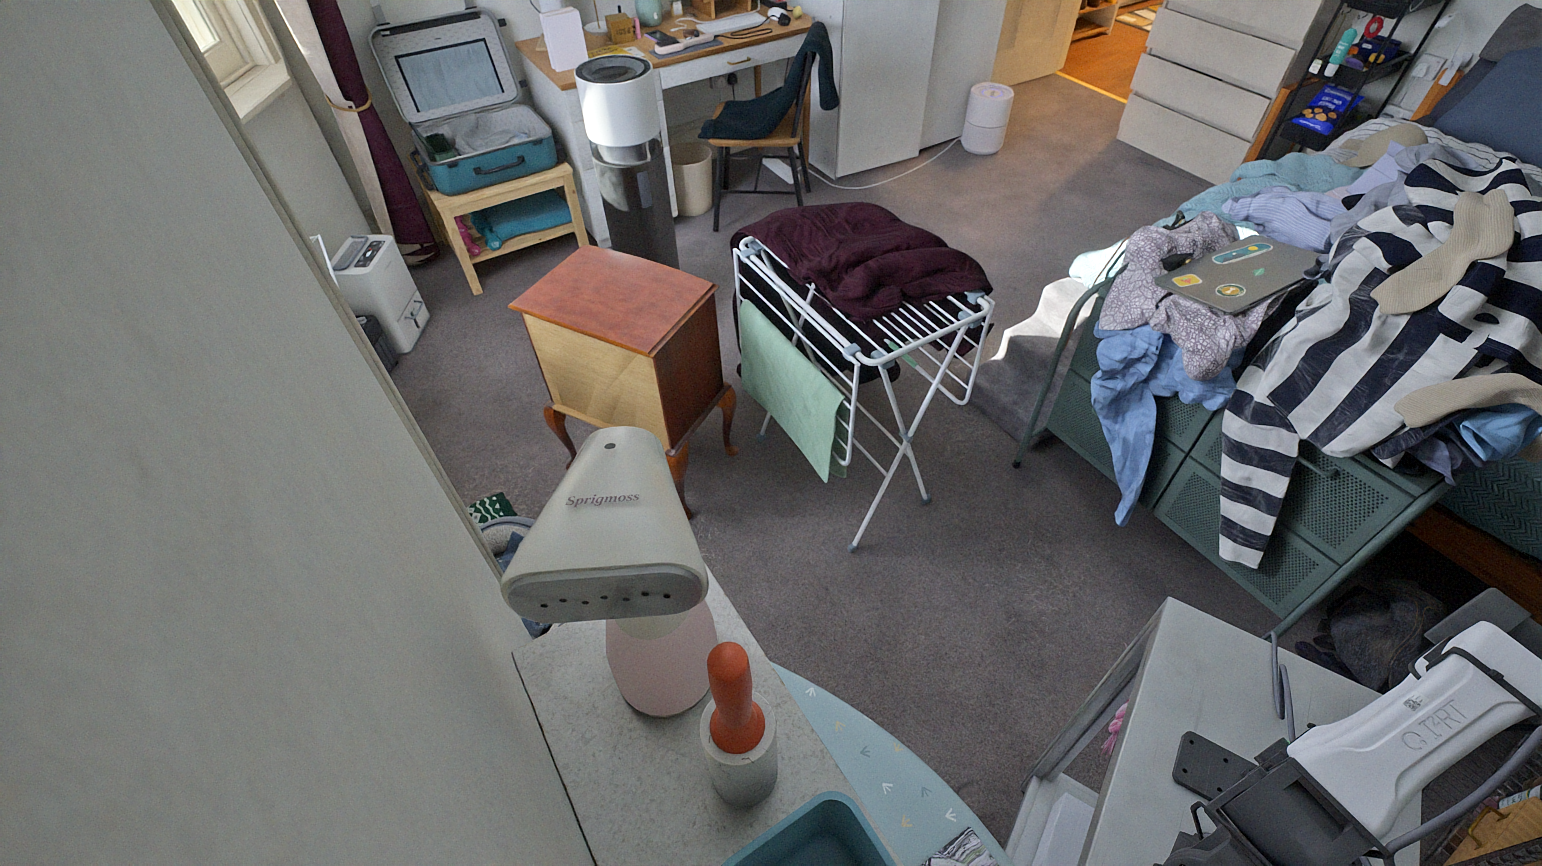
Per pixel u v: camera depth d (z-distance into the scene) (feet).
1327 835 1.652
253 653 0.491
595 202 9.825
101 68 0.793
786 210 6.474
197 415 0.593
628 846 1.699
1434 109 9.524
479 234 10.032
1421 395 4.168
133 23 1.066
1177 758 2.865
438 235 10.656
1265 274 5.111
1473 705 1.665
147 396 0.517
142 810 0.316
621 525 1.246
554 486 7.488
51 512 0.351
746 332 6.317
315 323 1.412
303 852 0.432
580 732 1.882
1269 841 1.703
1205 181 11.725
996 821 5.286
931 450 7.780
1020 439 7.773
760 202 11.402
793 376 5.824
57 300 0.455
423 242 9.677
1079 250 10.389
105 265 0.553
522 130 9.836
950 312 6.037
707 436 7.953
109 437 0.438
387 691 0.746
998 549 6.905
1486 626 1.729
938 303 6.257
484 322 9.377
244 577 0.534
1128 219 10.952
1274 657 3.151
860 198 11.458
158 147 0.873
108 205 0.619
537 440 7.936
